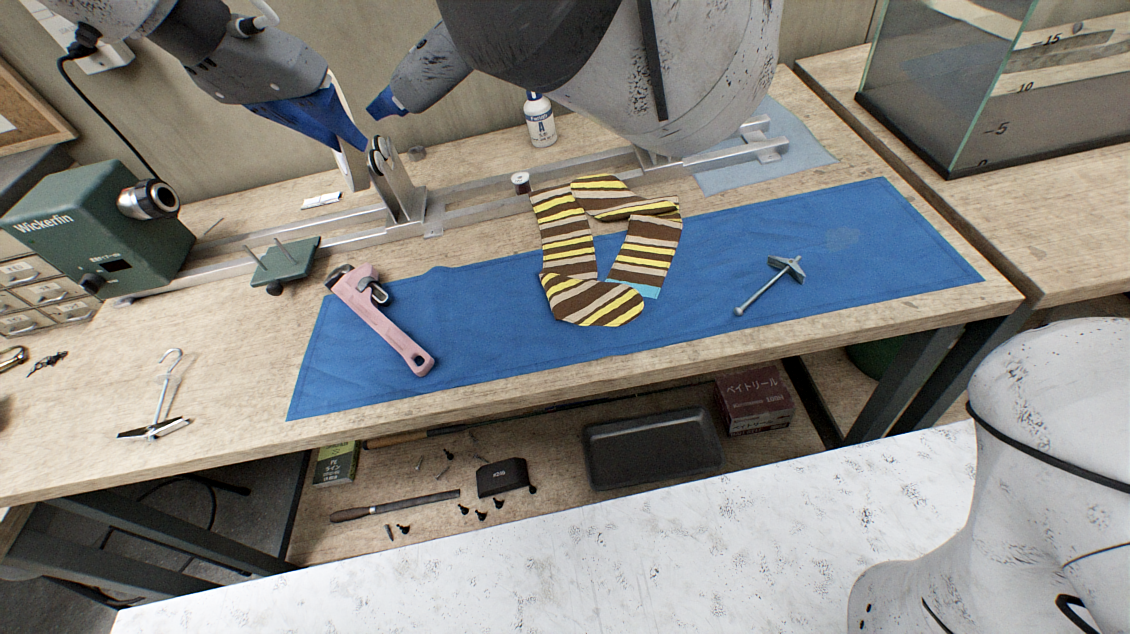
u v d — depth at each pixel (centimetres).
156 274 75.1
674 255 63.2
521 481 108.1
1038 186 59.2
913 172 65.2
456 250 72.5
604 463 109.3
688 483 62.2
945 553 36.4
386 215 81.3
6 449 63.6
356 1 75.9
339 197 88.4
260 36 32.7
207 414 60.9
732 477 61.6
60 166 82.7
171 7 29.8
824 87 82.1
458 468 115.6
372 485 117.0
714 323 55.1
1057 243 53.5
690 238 64.7
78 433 63.0
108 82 80.8
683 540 58.0
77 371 71.1
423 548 63.2
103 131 86.7
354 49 81.0
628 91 19.5
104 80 80.5
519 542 61.5
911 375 65.0
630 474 106.6
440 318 63.3
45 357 84.1
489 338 60.1
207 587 94.2
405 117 90.6
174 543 82.2
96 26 28.5
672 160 71.8
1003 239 55.2
